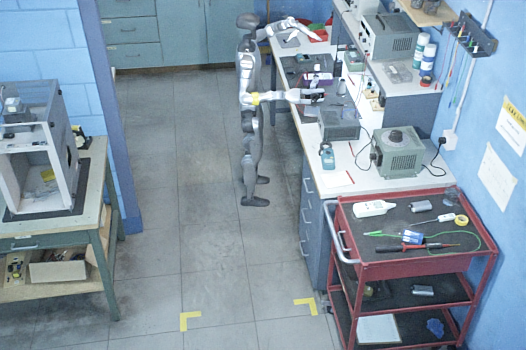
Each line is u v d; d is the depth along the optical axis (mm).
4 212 2657
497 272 2500
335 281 3187
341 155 2944
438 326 2889
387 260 2354
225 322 3130
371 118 3202
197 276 3379
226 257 3492
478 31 2410
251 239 3607
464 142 2682
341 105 3291
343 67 3645
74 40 2754
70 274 2922
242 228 3682
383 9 3549
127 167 3307
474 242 2470
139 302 3240
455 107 2741
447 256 2387
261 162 4207
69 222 2607
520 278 2327
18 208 2662
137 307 3214
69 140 2722
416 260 2378
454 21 2602
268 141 4408
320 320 3137
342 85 3332
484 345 2691
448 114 2822
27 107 2531
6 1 2598
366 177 2808
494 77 2377
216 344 3026
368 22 3069
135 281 3355
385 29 3003
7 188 2545
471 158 2629
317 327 3103
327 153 2901
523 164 2226
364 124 3157
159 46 4982
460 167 2745
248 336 3062
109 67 2906
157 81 5105
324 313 3173
